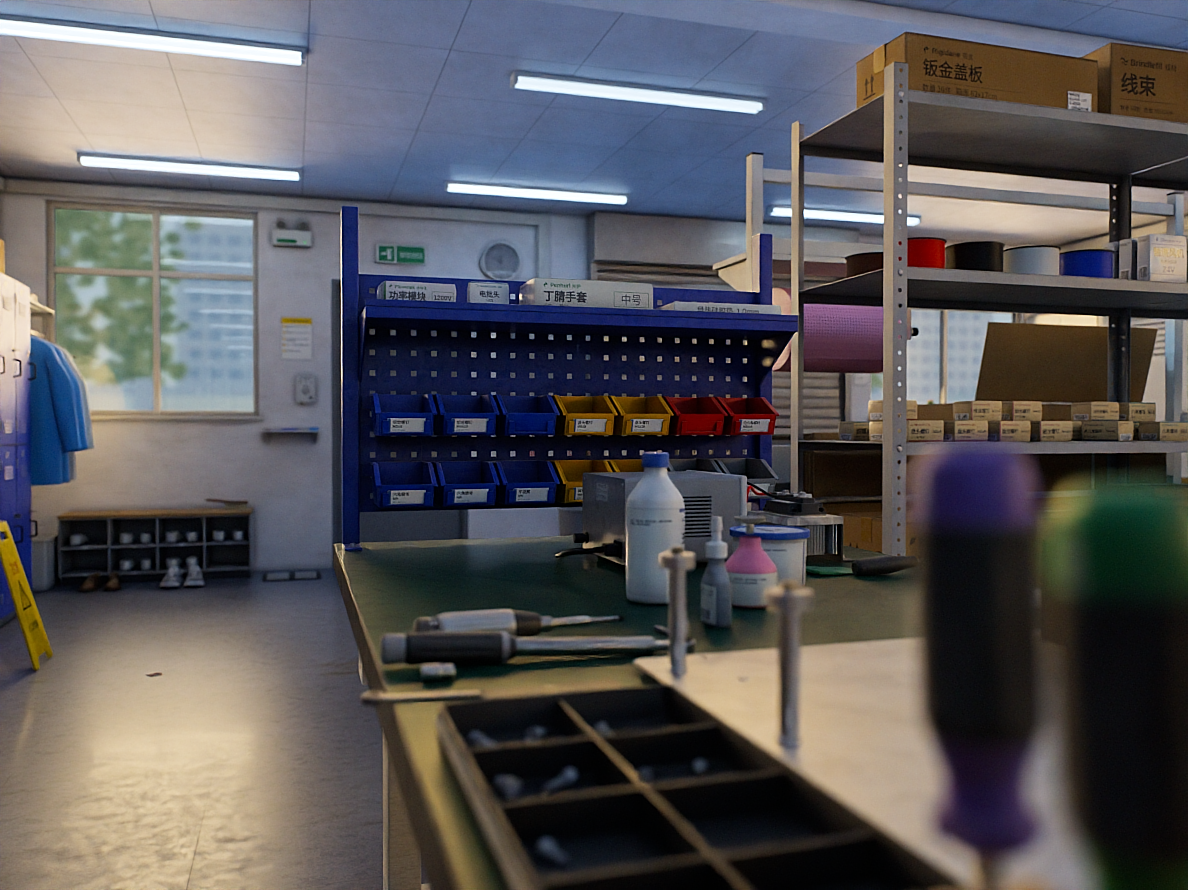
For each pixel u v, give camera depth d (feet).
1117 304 10.018
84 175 20.854
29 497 17.558
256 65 14.537
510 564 5.012
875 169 20.381
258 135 18.014
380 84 15.344
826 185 10.265
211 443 22.263
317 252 22.892
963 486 0.795
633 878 1.361
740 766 1.925
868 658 2.826
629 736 1.962
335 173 20.704
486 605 3.852
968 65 8.202
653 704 2.282
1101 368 11.973
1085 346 11.815
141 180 21.279
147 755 9.833
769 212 23.781
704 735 2.011
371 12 12.685
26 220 21.085
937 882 1.336
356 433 5.797
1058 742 0.655
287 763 9.601
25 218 21.079
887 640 3.066
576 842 1.616
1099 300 9.706
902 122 7.684
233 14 12.743
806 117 16.973
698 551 4.832
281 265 22.657
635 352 6.375
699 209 24.113
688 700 2.177
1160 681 0.584
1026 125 8.596
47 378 18.247
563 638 2.947
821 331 10.369
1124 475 10.323
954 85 8.160
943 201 23.253
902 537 7.739
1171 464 11.686
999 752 0.783
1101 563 0.597
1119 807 0.604
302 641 15.102
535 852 1.578
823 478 9.582
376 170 20.464
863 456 9.712
